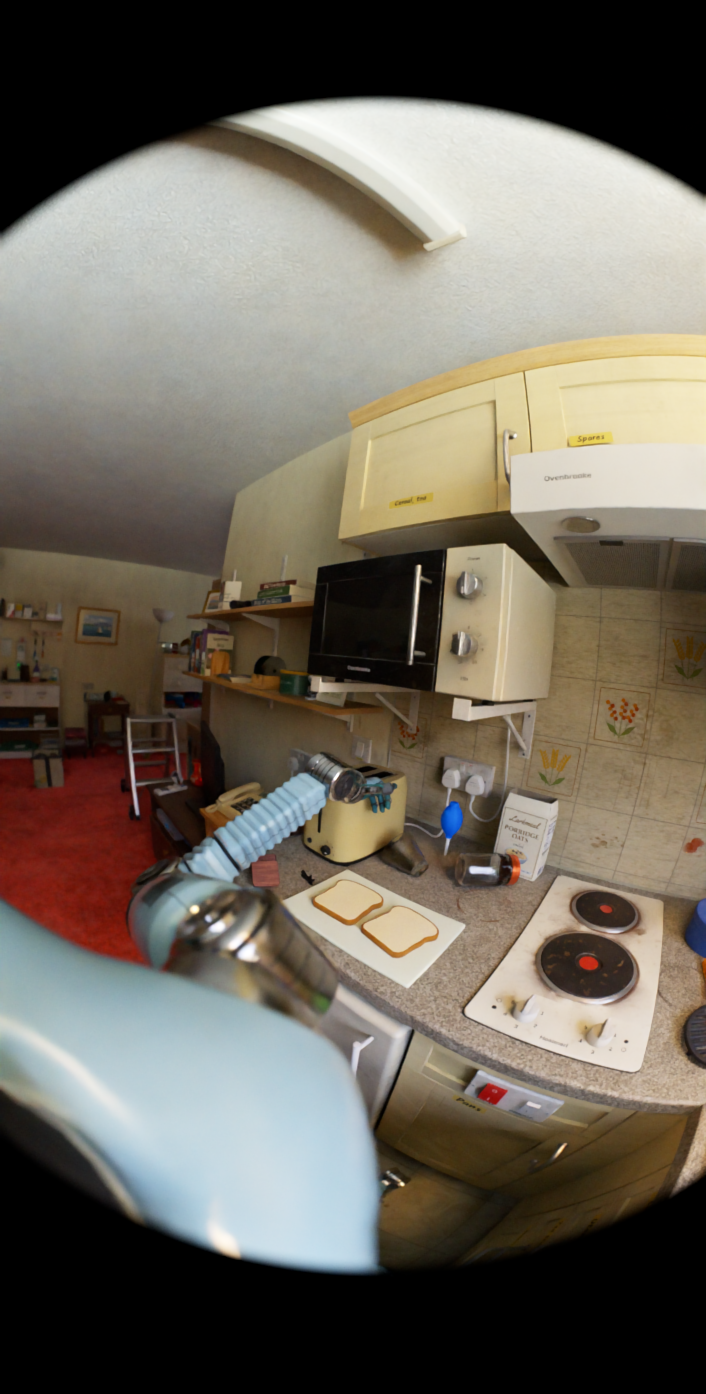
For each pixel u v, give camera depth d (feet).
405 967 1.509
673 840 1.996
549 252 1.050
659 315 1.200
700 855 1.820
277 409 3.810
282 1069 0.241
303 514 4.969
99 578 11.375
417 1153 1.100
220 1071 0.200
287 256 1.377
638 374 1.249
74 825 6.263
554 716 2.726
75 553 10.122
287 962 0.565
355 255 1.418
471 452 2.106
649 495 1.091
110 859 5.570
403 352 2.698
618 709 2.381
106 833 6.446
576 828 2.546
